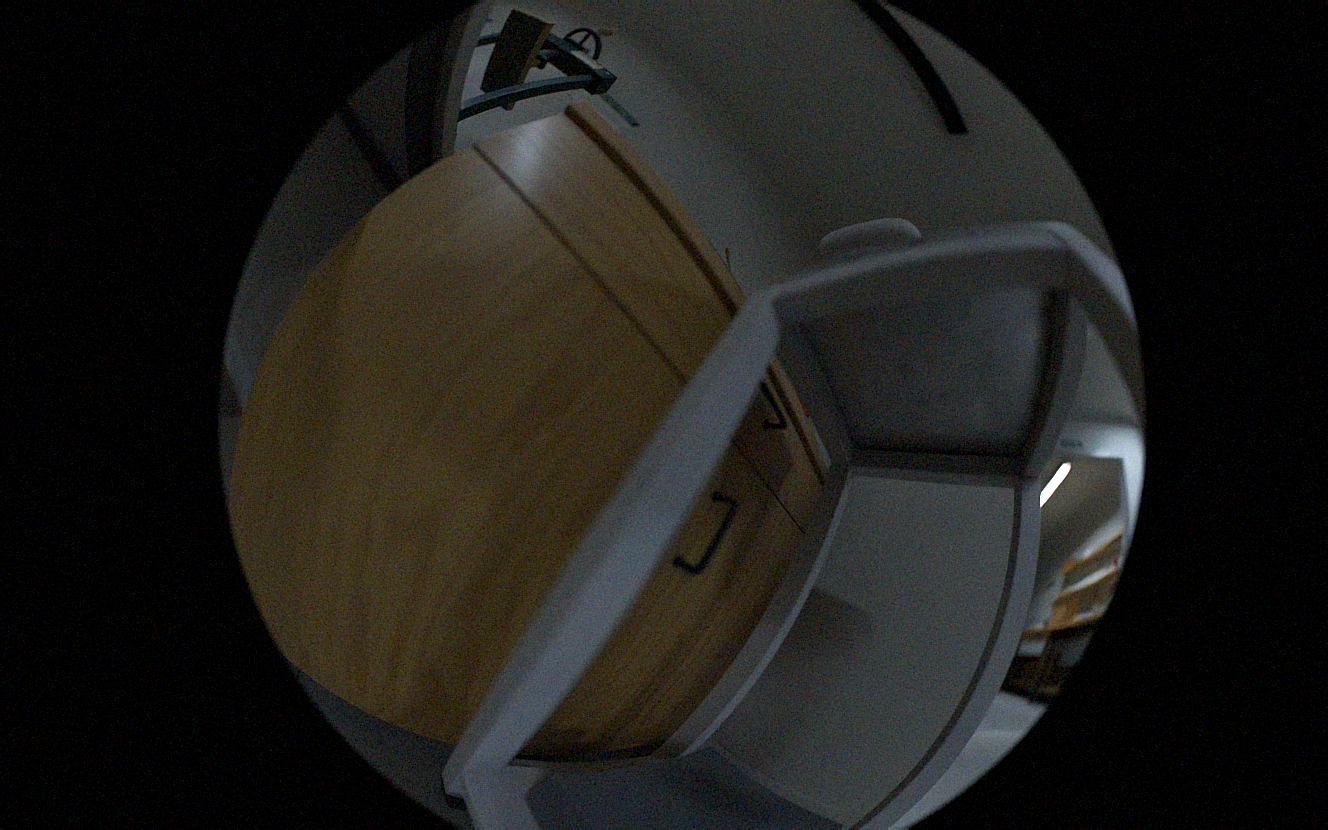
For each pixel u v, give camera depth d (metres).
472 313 0.153
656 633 0.285
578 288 0.208
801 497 0.515
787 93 0.625
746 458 0.378
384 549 0.103
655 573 0.281
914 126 0.390
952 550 0.366
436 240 0.119
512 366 0.180
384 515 0.108
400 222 0.089
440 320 0.137
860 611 0.439
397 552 0.111
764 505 0.418
